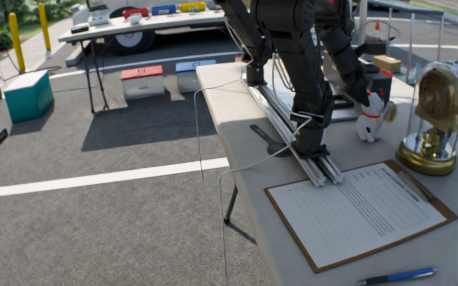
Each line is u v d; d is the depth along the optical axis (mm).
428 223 552
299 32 502
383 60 3316
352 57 732
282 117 961
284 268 507
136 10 3302
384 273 476
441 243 510
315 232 565
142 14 3133
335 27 714
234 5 956
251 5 502
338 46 721
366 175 698
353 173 708
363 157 768
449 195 618
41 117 3069
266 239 566
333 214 601
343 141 838
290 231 573
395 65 3272
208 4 3216
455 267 459
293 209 621
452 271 453
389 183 667
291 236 566
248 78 1150
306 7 474
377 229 556
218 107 1062
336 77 1143
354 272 486
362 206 613
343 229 565
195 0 4704
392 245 520
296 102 705
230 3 940
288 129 855
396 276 456
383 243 526
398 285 451
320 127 713
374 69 963
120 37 4809
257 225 600
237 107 1054
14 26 4484
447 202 600
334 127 907
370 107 784
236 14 977
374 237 540
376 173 702
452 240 511
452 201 601
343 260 506
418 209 588
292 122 889
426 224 551
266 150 819
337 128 901
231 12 978
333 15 656
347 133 874
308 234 562
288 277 491
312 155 731
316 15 675
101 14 3098
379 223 568
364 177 693
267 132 900
